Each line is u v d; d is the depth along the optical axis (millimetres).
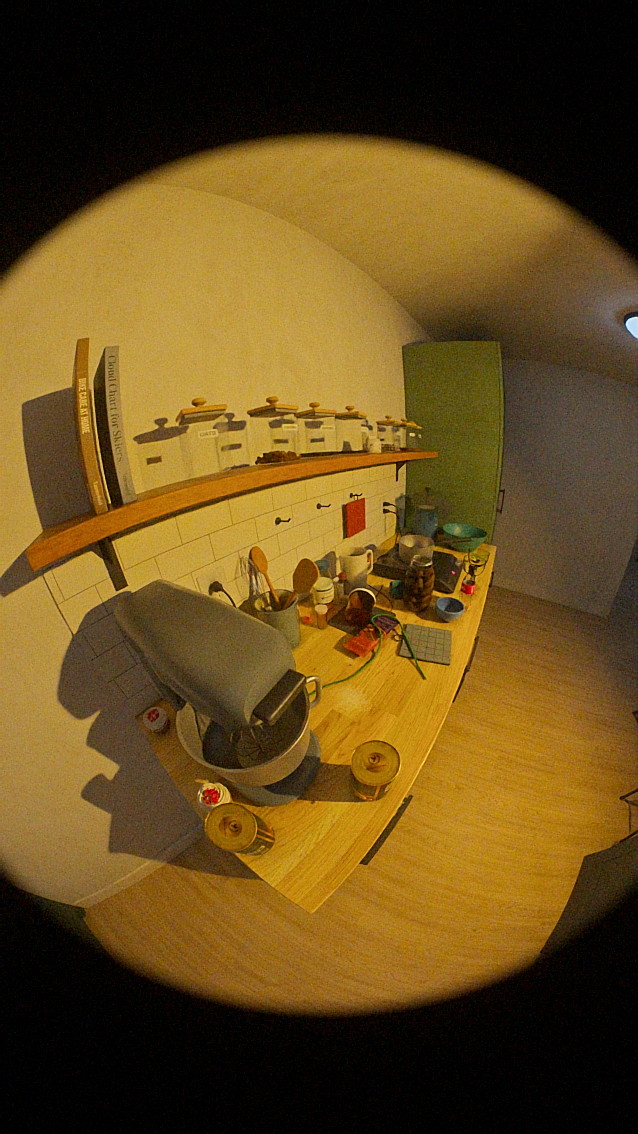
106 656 435
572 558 1905
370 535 1298
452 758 1097
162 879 469
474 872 508
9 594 243
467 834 700
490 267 441
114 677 455
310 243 437
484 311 865
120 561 437
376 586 1033
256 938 290
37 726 278
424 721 501
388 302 908
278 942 283
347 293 682
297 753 329
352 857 262
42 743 280
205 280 321
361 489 1123
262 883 573
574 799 610
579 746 871
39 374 172
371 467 1147
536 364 1358
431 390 1174
